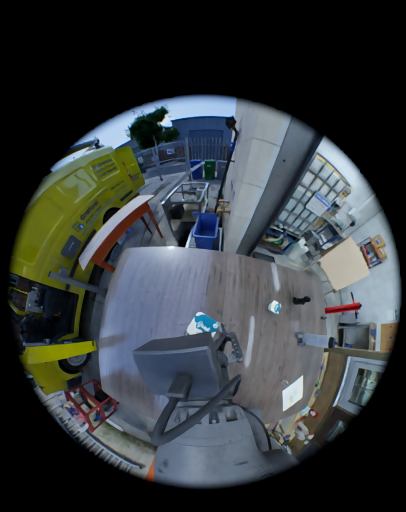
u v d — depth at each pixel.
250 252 0.900
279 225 0.939
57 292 0.531
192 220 1.400
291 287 0.515
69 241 0.505
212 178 2.507
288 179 0.197
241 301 0.496
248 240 0.689
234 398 0.349
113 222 0.732
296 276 0.537
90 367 0.886
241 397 0.349
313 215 0.559
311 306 0.477
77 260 0.755
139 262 0.566
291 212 0.686
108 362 0.385
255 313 0.479
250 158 0.158
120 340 0.434
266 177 0.219
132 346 0.430
